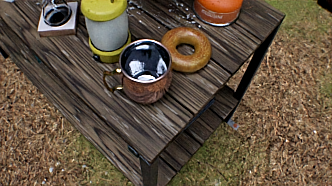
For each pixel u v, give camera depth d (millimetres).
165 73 457
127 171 889
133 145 497
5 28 1140
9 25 614
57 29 586
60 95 1002
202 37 576
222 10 597
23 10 637
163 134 510
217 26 636
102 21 469
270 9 680
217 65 588
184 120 525
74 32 600
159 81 460
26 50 1089
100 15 461
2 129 1126
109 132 948
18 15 629
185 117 528
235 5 600
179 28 582
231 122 1206
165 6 661
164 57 515
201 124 981
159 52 513
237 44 618
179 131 516
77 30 613
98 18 464
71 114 970
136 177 882
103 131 948
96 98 536
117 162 901
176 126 519
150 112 529
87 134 939
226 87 1057
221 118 1005
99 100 535
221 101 1027
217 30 634
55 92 1007
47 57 575
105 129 952
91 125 955
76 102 993
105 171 1080
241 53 607
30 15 630
